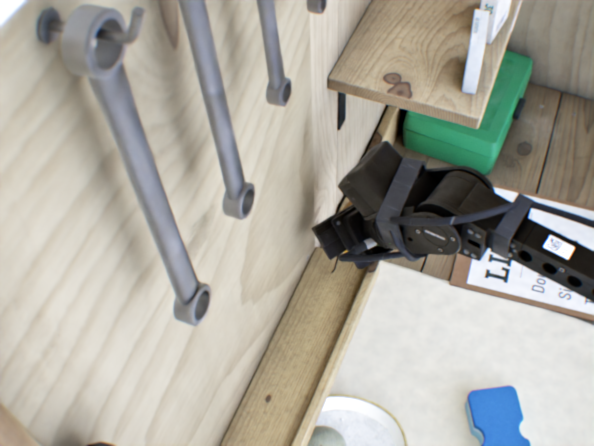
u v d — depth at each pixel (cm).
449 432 104.3
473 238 72.2
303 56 74.5
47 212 40.2
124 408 58.1
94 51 36.1
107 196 46.0
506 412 102.0
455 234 71.5
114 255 49.2
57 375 46.3
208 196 62.0
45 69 36.1
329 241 91.0
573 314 114.5
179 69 50.0
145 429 63.7
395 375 109.9
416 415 106.1
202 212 61.8
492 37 92.6
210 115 48.4
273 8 52.0
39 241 40.2
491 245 73.6
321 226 90.7
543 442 102.8
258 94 65.8
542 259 70.1
